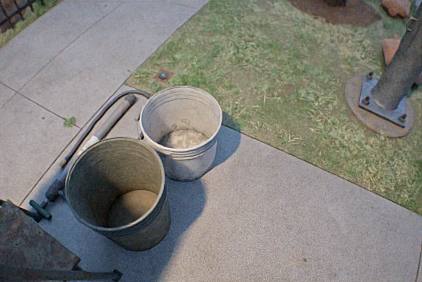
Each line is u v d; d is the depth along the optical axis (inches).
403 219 41.39
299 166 47.52
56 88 58.28
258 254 39.50
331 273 37.40
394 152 49.63
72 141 50.41
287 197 44.42
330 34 70.61
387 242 39.41
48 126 52.43
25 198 44.11
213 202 44.11
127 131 51.58
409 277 35.85
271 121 53.56
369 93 54.88
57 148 49.56
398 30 75.08
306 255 39.14
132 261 38.88
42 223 41.54
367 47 67.34
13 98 57.10
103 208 40.61
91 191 36.37
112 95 57.00
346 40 69.25
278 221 42.25
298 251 39.54
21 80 60.37
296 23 71.45
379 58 65.90
